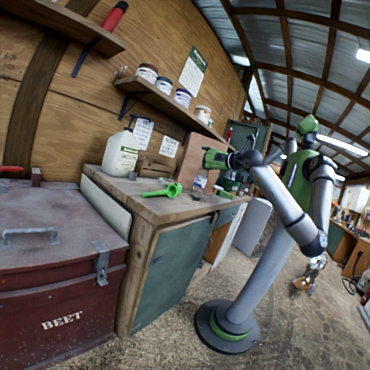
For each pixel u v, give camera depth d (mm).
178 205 626
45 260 251
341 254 2451
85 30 407
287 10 850
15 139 454
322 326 800
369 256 1551
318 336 689
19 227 286
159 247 528
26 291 206
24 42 297
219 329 785
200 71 1276
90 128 756
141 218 515
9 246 212
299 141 4692
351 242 2344
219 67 1490
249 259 2090
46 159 613
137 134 1019
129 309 547
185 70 1134
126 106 876
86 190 693
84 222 471
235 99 2047
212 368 528
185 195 840
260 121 4608
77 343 368
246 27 1500
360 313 793
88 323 409
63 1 306
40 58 400
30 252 243
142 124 1022
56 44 422
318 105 2237
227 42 2093
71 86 586
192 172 1012
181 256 713
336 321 813
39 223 351
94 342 439
